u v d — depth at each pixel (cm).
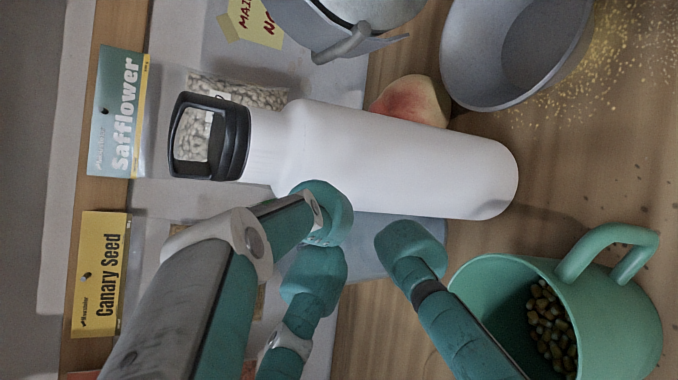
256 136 22.5
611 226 18.4
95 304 38.8
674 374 21.5
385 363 44.8
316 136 23.0
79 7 40.2
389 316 45.0
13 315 39.5
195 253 5.7
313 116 23.5
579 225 27.0
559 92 29.2
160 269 5.9
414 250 14.0
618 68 25.7
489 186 29.8
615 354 18.9
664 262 22.4
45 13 38.9
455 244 37.1
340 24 20.5
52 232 40.6
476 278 25.2
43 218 40.1
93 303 38.7
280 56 50.5
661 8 23.7
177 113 21.2
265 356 12.8
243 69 48.4
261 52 49.3
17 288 39.5
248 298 5.6
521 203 31.3
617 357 19.0
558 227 28.4
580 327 17.7
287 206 9.5
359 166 24.4
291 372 12.3
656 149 23.3
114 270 39.4
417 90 35.6
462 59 34.1
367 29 19.7
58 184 40.5
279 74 50.6
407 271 13.3
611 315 19.5
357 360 50.0
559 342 25.8
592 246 18.3
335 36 20.6
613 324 19.3
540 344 26.8
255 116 23.0
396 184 26.1
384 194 26.2
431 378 38.2
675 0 23.1
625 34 25.4
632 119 24.7
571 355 24.7
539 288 27.4
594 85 27.0
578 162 27.5
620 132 25.2
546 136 29.9
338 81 54.6
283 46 50.5
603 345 18.4
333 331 57.3
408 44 46.7
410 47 46.3
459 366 9.8
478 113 36.1
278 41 50.0
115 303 39.7
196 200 47.1
